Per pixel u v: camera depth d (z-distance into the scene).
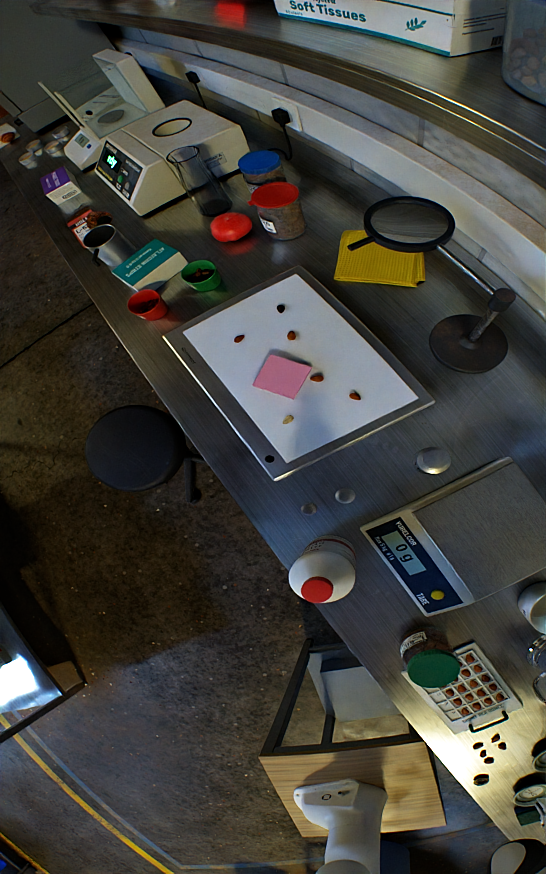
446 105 0.173
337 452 0.702
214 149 0.695
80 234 0.880
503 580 0.560
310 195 0.748
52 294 2.002
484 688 0.595
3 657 1.645
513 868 0.283
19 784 1.900
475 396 0.653
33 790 1.871
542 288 0.509
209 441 0.756
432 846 1.286
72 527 1.852
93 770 1.765
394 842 1.340
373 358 0.677
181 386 0.777
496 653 0.608
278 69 0.525
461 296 0.667
